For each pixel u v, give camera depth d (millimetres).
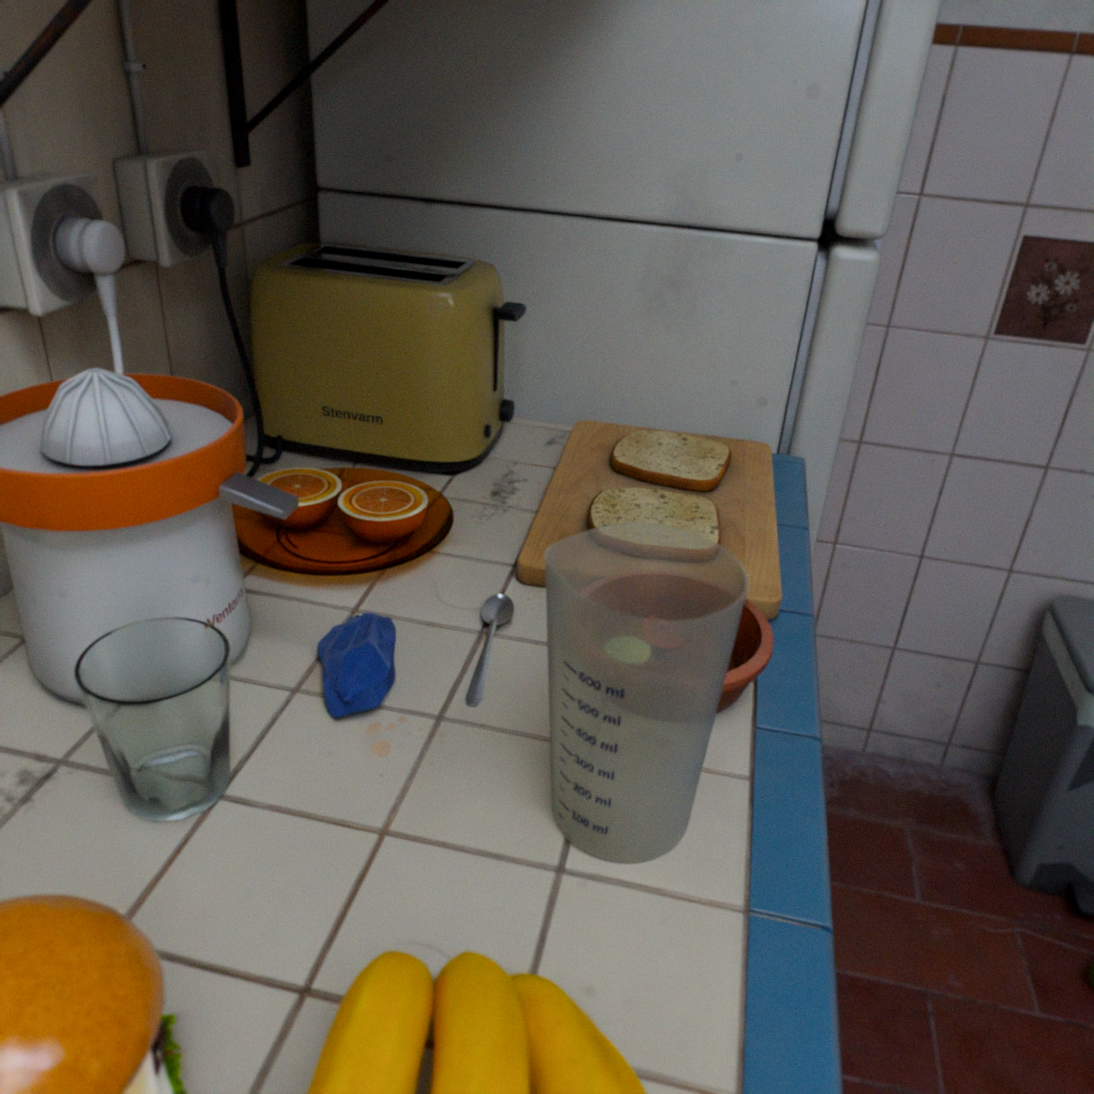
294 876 487
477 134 949
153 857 492
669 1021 429
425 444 894
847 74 856
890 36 835
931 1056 1353
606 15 875
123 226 762
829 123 877
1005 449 1566
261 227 984
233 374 974
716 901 490
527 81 916
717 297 975
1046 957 1513
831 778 1847
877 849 1692
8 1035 303
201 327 902
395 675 638
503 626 697
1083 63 1294
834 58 852
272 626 679
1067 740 1475
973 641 1746
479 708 613
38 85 653
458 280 863
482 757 573
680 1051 417
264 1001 425
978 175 1384
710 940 468
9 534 542
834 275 941
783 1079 408
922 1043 1370
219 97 870
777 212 923
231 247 932
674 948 463
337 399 890
